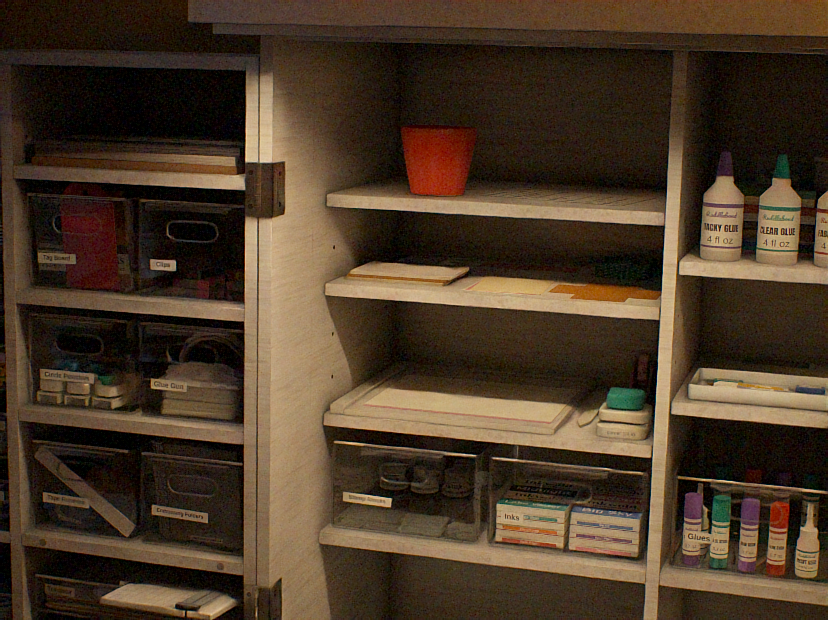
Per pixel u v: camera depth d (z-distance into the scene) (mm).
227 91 2331
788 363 2311
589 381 2398
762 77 2277
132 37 2598
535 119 2389
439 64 2421
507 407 2218
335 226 2196
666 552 2145
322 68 2097
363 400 2245
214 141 2099
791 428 2348
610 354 2414
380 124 2361
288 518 2098
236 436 2027
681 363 2148
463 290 2129
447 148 2119
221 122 2342
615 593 2475
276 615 2075
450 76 2419
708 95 2237
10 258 2086
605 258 2356
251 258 1977
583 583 2488
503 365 2469
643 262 2339
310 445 2162
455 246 2461
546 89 2377
